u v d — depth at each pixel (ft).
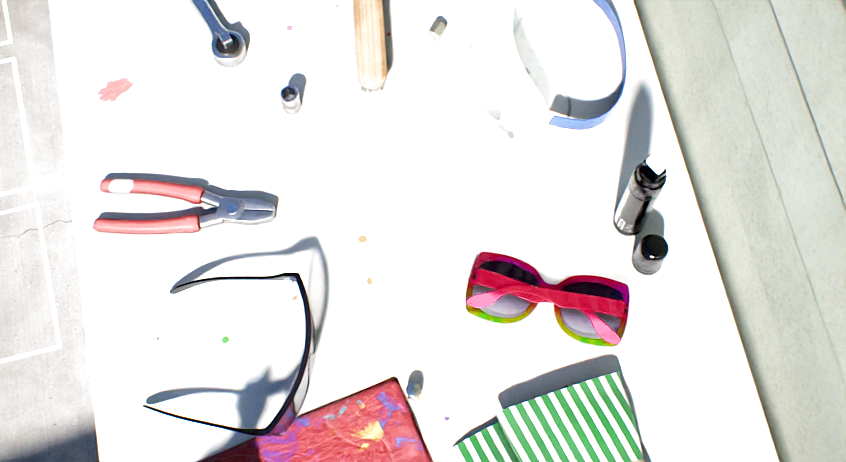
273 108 3.733
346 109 3.731
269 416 3.383
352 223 3.593
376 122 3.714
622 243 3.564
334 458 3.330
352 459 3.329
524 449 3.267
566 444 3.272
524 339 3.459
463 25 3.837
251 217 3.554
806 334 3.450
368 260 3.550
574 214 3.599
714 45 3.753
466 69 3.779
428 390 3.407
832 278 3.172
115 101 3.746
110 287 3.524
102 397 3.405
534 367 3.429
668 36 4.201
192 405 3.395
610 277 3.526
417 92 3.751
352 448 3.340
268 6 3.866
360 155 3.673
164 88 3.761
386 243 3.569
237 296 3.512
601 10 3.853
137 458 3.342
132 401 3.401
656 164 3.144
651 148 3.676
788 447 3.770
